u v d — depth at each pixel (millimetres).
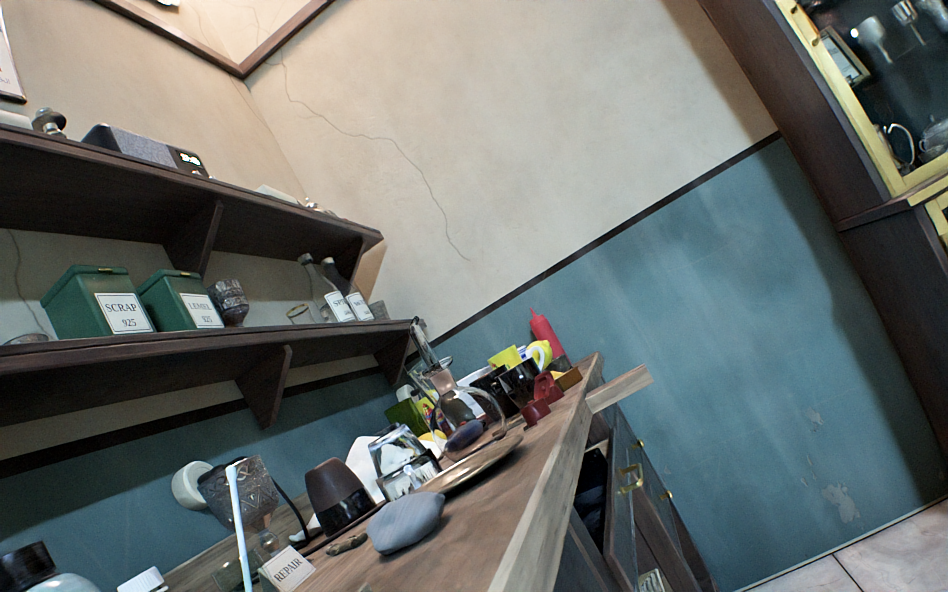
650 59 1421
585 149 1507
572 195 1537
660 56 1413
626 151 1480
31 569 336
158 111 1197
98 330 655
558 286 1589
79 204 755
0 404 530
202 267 995
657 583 934
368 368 1525
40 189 676
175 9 1522
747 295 1463
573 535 475
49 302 673
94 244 850
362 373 1478
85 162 685
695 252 1479
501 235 1606
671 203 1474
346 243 1522
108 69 1089
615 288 1549
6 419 573
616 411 1421
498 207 1595
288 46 1672
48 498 603
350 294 1419
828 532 1507
